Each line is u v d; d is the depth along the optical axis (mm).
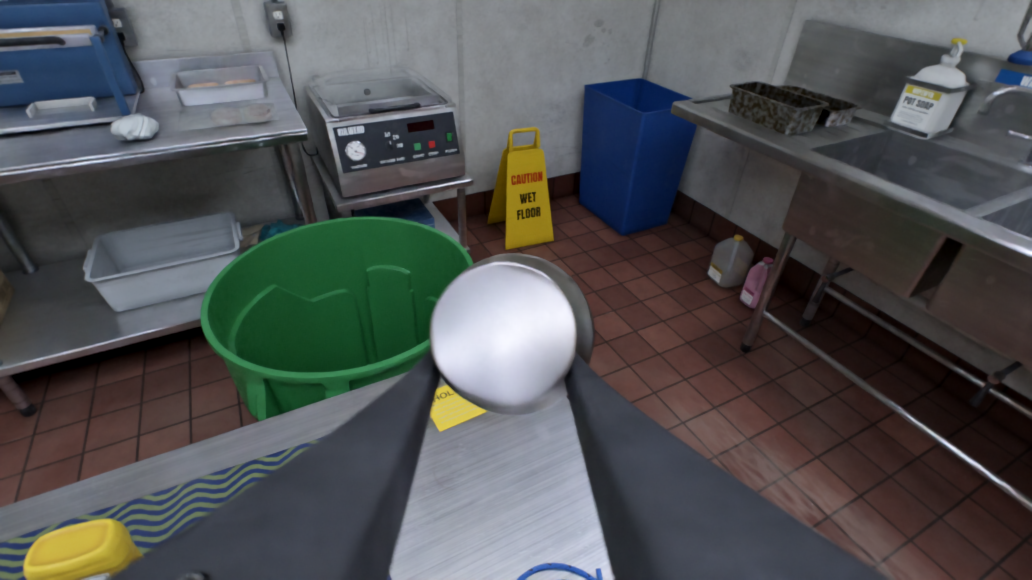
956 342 1968
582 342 225
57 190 2059
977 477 1720
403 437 103
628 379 2038
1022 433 1849
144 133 1550
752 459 1754
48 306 1940
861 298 2256
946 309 1435
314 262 1479
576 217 3094
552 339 137
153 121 1583
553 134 3024
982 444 1829
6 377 1718
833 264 2120
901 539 1542
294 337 1510
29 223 2075
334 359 1668
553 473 687
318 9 2139
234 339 1227
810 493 1657
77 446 1727
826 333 2294
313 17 2146
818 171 1580
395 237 1489
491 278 140
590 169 3021
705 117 1918
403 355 1024
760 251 2666
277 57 2164
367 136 1956
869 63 1971
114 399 1891
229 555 67
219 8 1986
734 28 2481
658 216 2975
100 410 1849
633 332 2265
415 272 1540
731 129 1827
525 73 2730
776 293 2526
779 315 2388
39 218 2081
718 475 87
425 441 722
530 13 2567
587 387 129
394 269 1537
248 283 1323
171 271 1916
